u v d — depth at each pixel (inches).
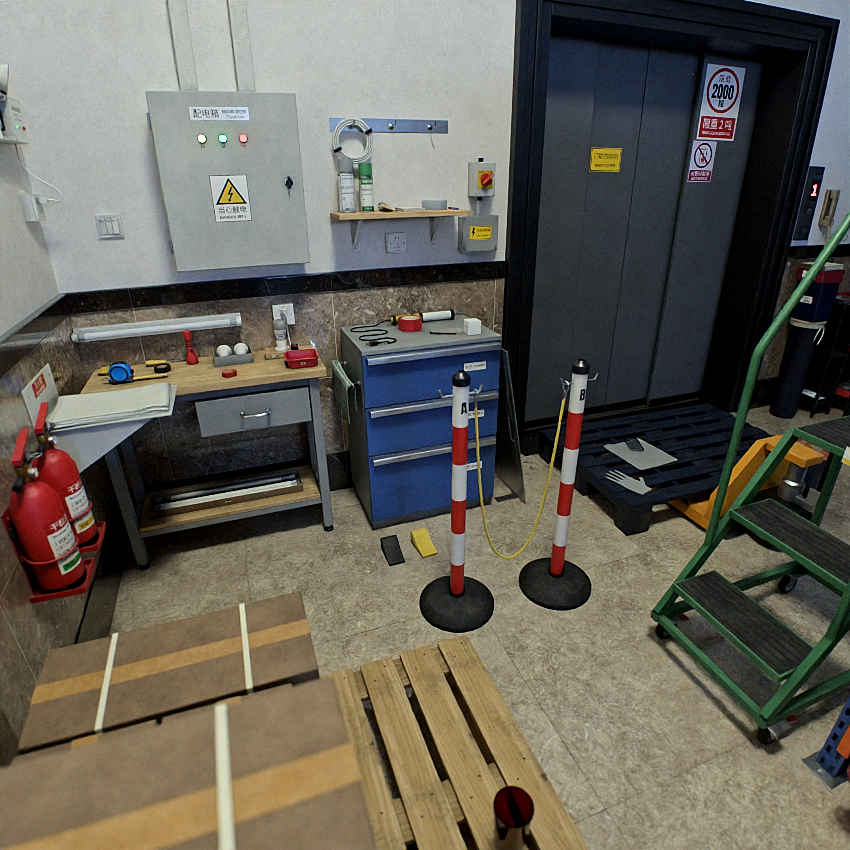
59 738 39.02
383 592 80.14
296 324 91.15
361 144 84.09
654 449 106.91
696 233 125.79
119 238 77.68
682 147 117.07
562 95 101.78
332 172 84.28
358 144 83.94
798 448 83.85
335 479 105.64
